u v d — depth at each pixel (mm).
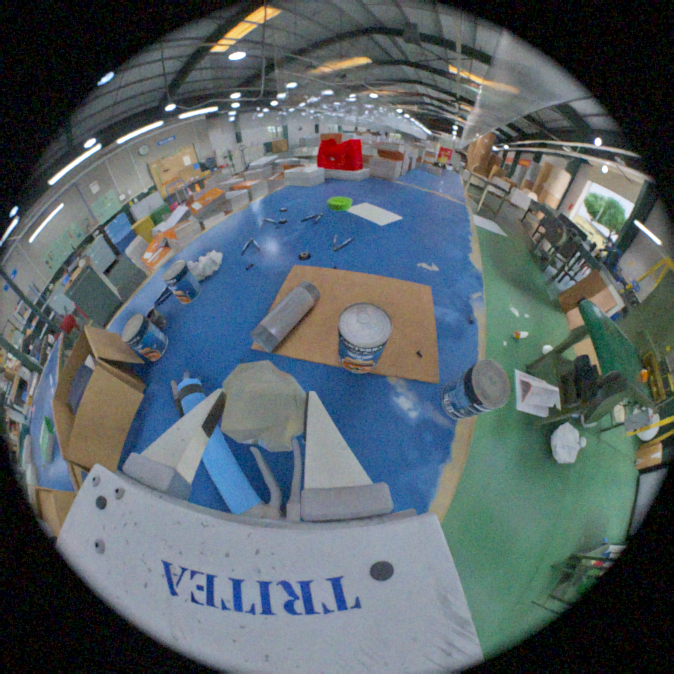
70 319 1125
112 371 233
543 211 2313
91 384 173
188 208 854
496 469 806
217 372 373
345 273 526
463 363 388
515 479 738
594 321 413
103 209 1581
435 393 355
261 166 1160
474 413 270
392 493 260
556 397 923
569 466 645
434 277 537
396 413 337
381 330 296
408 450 300
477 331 435
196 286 484
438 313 462
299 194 943
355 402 349
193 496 230
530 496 635
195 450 66
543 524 457
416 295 487
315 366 386
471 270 575
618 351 291
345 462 66
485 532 584
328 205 782
